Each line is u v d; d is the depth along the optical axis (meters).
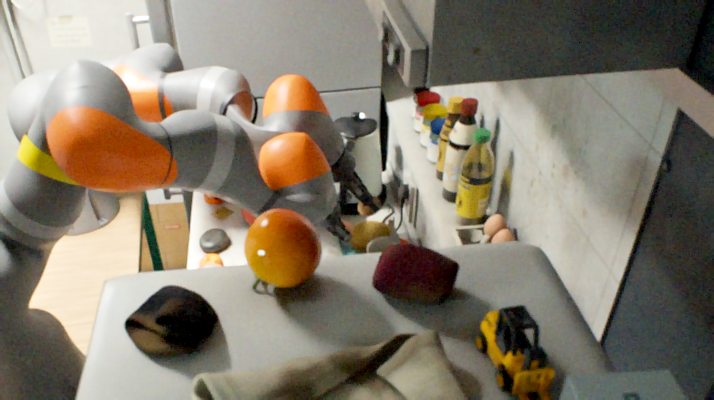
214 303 0.638
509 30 0.680
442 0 0.658
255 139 1.393
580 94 0.975
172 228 2.933
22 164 1.058
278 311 0.623
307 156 1.169
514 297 0.615
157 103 1.469
